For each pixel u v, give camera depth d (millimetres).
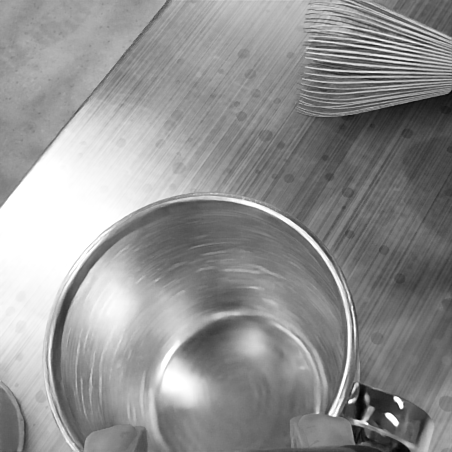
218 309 277
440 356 258
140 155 325
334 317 237
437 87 287
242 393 263
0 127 1505
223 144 319
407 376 257
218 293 272
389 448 223
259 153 314
